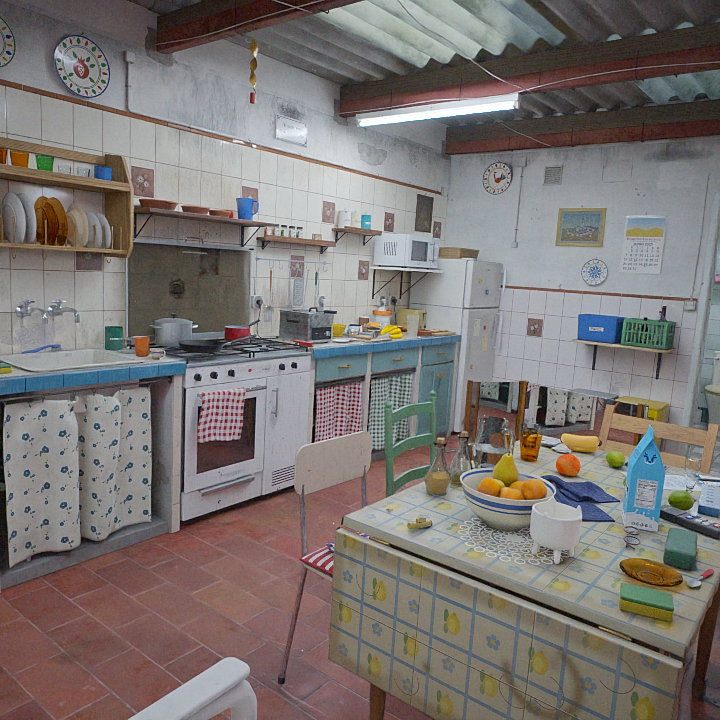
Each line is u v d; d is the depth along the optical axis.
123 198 3.093
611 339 4.738
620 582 1.323
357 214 4.651
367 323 4.927
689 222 4.593
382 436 4.449
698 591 1.304
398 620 1.465
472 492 1.524
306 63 4.082
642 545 1.517
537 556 1.422
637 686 1.134
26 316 2.976
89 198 3.138
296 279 4.290
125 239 3.111
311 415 3.839
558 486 1.865
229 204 3.833
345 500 3.708
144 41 3.252
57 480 2.603
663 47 3.163
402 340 4.481
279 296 4.278
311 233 4.442
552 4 2.918
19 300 2.941
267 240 4.002
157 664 2.120
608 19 3.054
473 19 3.271
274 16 2.753
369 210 4.925
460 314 5.178
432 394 2.539
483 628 1.324
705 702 2.092
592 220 5.014
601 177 4.952
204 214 3.479
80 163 3.078
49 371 2.570
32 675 2.027
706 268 4.538
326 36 3.486
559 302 5.244
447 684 1.393
